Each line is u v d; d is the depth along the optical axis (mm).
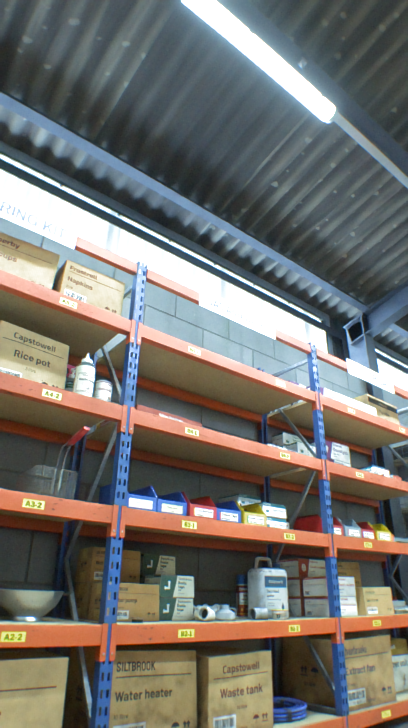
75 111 2783
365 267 4167
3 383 1625
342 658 2159
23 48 2455
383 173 3391
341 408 2889
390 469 3749
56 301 1879
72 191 3147
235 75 2748
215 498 2663
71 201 2956
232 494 2752
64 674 1447
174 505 1967
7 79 2569
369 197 3530
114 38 2494
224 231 3633
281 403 2897
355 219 3702
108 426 2091
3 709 1310
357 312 4624
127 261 2201
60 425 2084
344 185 3454
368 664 2313
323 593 2407
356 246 3965
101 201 3184
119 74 2664
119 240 3251
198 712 1741
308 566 2634
